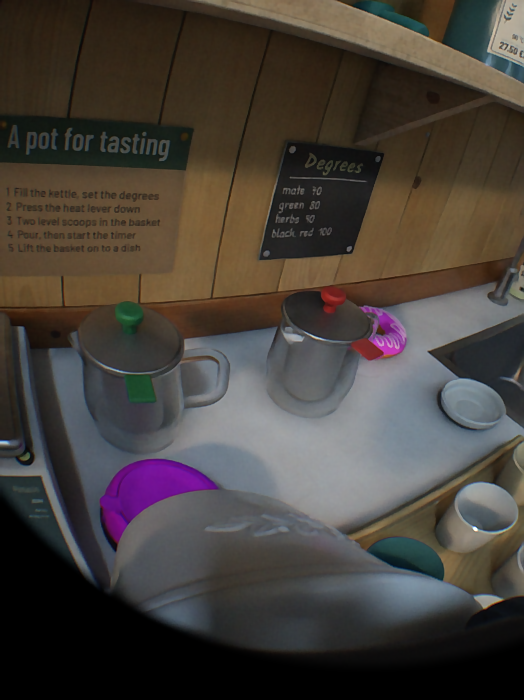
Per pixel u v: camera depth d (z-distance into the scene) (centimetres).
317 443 41.2
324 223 56.6
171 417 37.4
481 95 40.9
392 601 5.5
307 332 41.2
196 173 42.8
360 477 38.1
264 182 48.7
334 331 42.4
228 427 39.3
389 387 54.0
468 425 48.0
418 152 62.9
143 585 5.0
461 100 42.6
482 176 76.2
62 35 28.0
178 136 39.7
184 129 39.8
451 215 75.0
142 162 38.2
